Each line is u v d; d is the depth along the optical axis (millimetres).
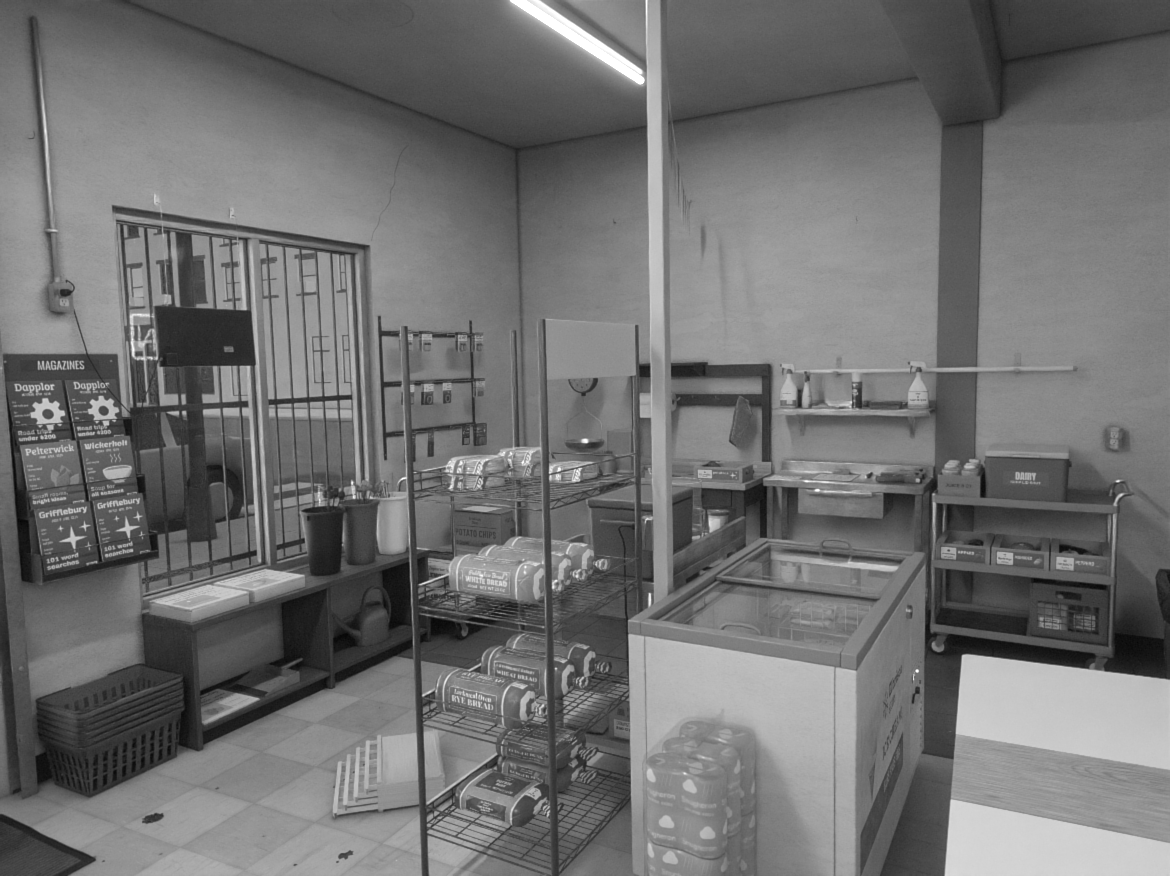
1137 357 4280
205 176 3856
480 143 5650
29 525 3111
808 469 5146
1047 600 4194
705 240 5370
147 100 3608
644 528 2709
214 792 3182
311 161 4392
